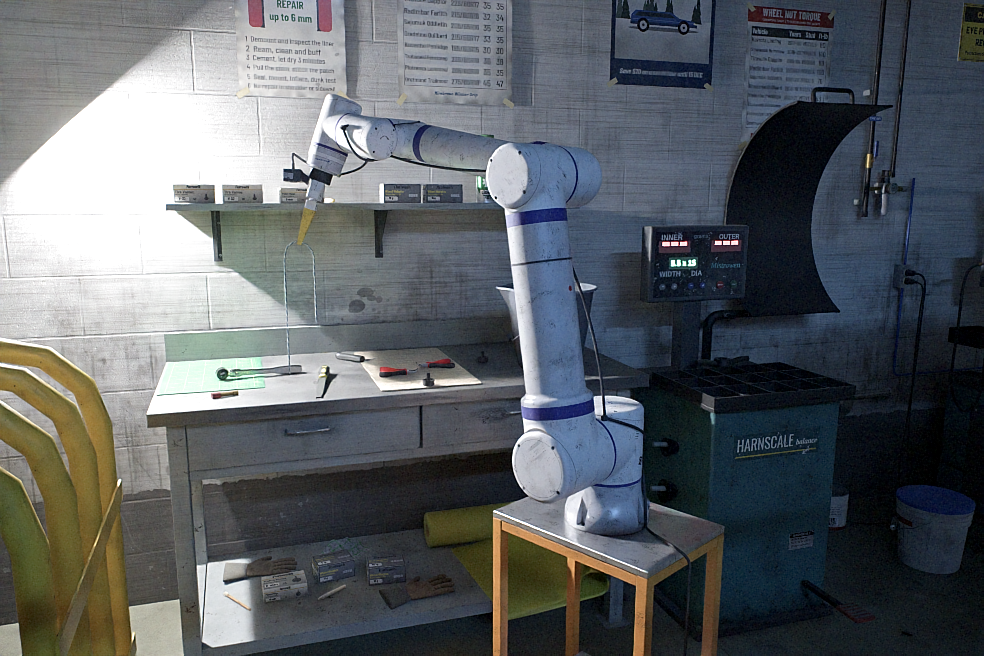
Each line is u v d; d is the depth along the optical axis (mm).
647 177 3173
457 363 2684
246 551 2925
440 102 2852
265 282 2774
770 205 3346
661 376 2734
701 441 2570
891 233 3617
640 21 3040
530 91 2955
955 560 3082
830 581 3027
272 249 2761
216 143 2642
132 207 2596
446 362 2651
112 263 2607
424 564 2800
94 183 2548
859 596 2915
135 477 2752
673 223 3248
